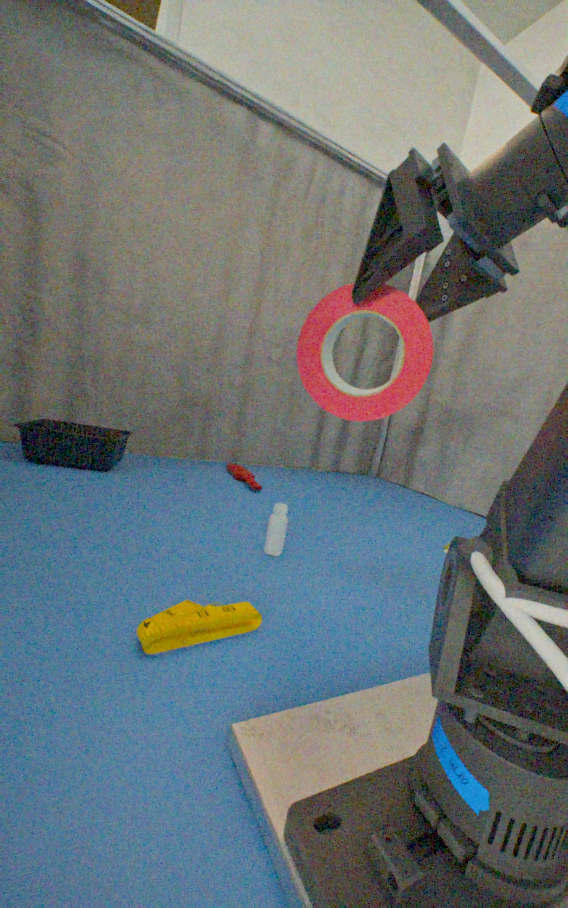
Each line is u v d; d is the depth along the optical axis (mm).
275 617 377
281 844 173
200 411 1083
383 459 1392
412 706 273
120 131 871
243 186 1018
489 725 176
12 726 219
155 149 913
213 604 378
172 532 542
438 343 1242
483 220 293
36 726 222
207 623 319
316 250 1152
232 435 1142
